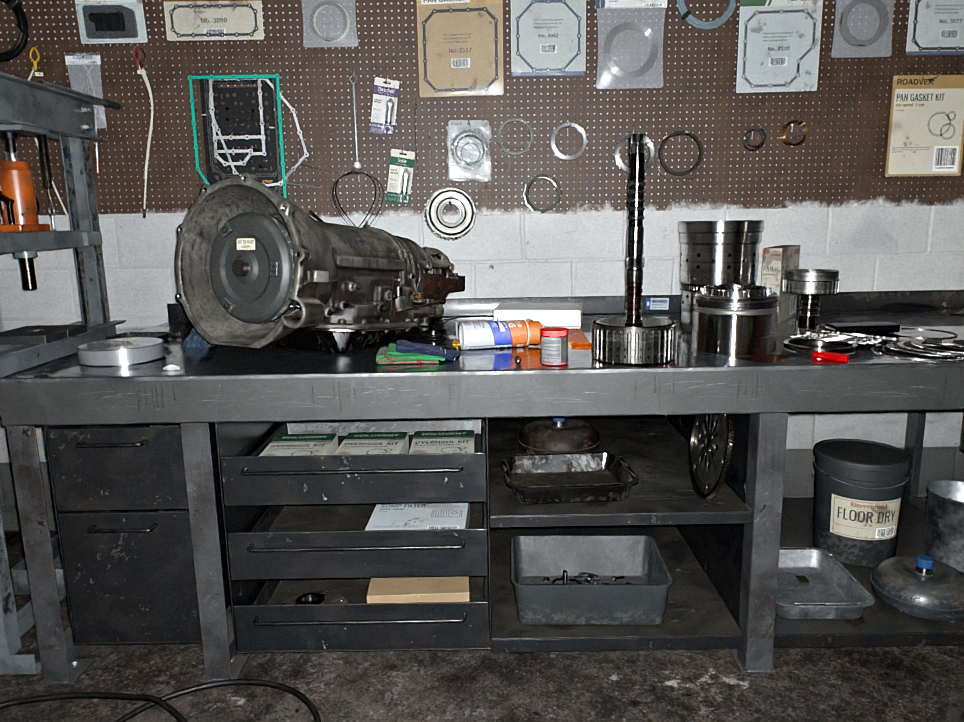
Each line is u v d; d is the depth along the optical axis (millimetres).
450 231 2887
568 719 1912
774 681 2052
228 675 2087
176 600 2077
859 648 2199
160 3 2725
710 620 2173
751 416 2006
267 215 1995
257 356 2172
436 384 1919
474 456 1996
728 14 2695
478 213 2873
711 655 2178
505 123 2788
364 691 2040
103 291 2702
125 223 2909
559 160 2834
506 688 2042
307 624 2046
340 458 1996
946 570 2230
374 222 2909
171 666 2171
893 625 2130
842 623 2145
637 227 1968
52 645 2069
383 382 1918
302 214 1978
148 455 1994
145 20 2736
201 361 2109
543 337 1957
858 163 2838
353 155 2830
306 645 2104
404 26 2741
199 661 2193
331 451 2330
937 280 2956
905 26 2742
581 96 2789
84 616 2086
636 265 1985
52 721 1939
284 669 2146
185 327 2801
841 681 2047
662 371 1913
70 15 2732
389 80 2755
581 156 2832
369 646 2105
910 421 3017
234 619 2094
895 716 1901
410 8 2729
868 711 1922
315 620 2089
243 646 2105
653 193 2859
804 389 1922
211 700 2013
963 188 2861
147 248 2929
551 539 2441
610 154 2830
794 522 2849
